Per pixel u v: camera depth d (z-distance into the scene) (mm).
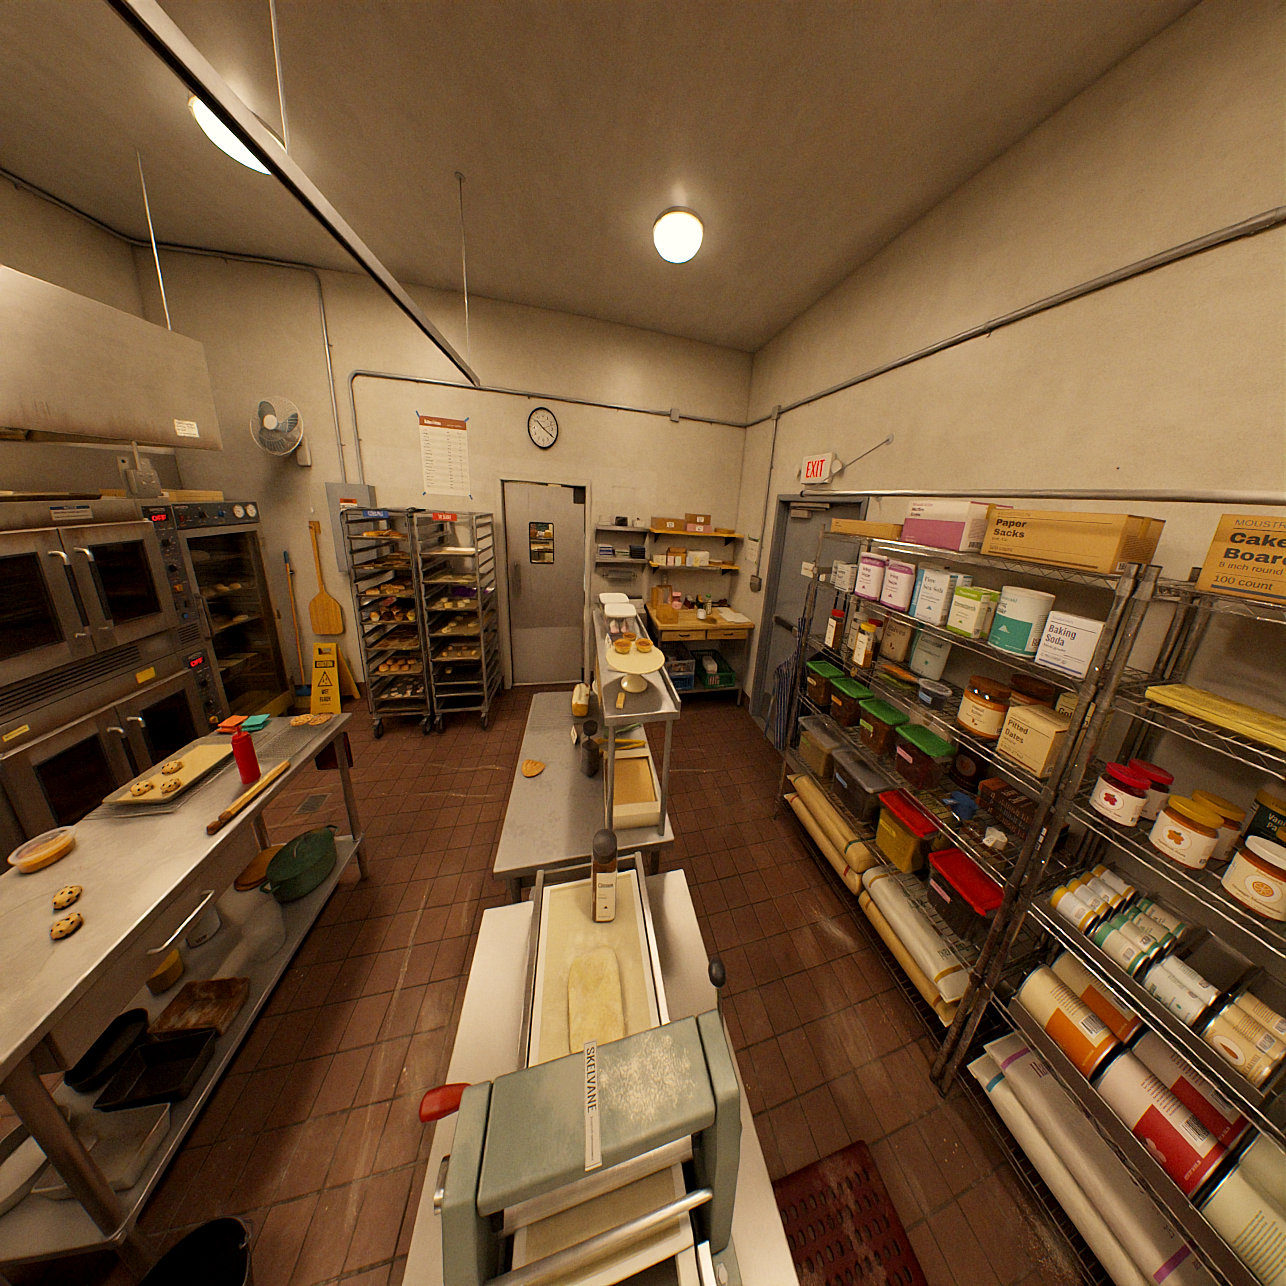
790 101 1317
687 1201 468
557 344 3111
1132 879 1019
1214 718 722
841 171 1577
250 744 1229
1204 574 727
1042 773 1011
